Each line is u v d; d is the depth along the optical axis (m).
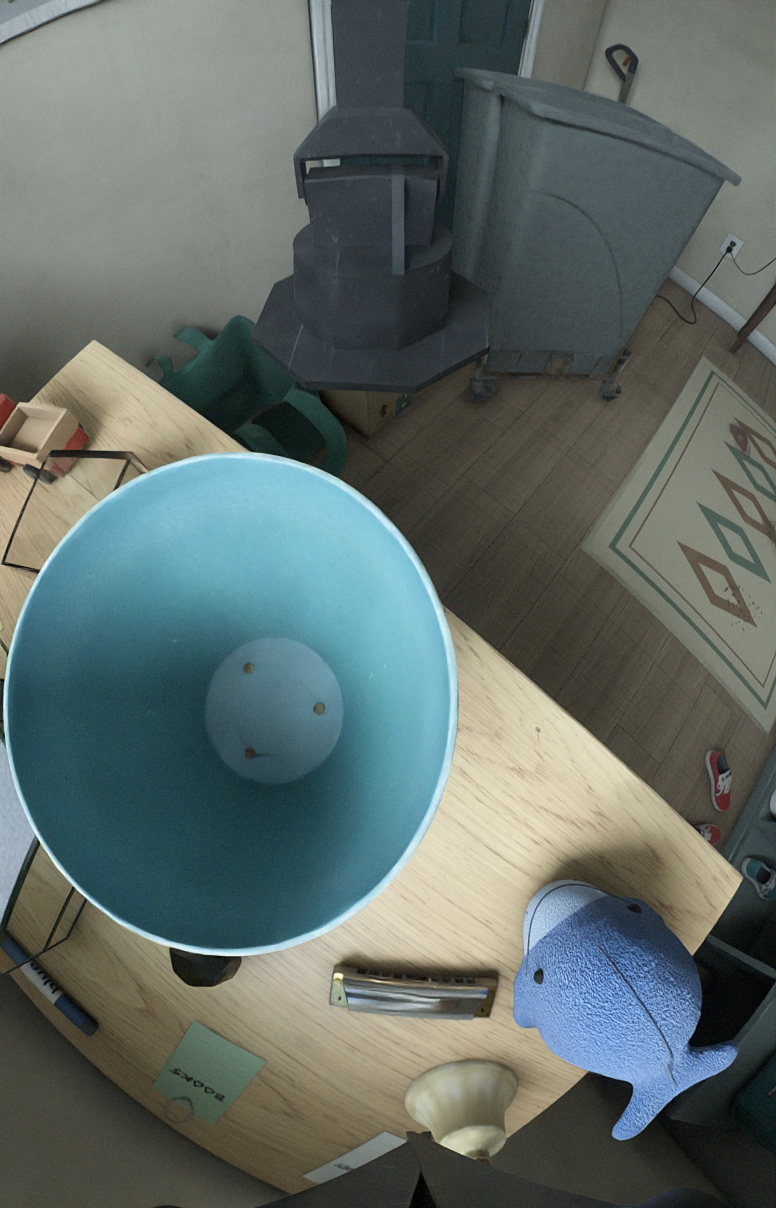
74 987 0.201
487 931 0.225
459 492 1.108
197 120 0.384
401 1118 0.189
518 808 0.241
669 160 0.366
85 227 0.436
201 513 0.182
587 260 0.668
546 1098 0.192
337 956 0.220
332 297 0.248
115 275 0.580
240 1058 0.197
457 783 0.244
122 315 0.673
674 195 0.446
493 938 0.224
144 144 0.365
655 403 1.212
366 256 0.231
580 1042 0.128
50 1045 0.175
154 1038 0.197
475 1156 0.129
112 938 0.214
